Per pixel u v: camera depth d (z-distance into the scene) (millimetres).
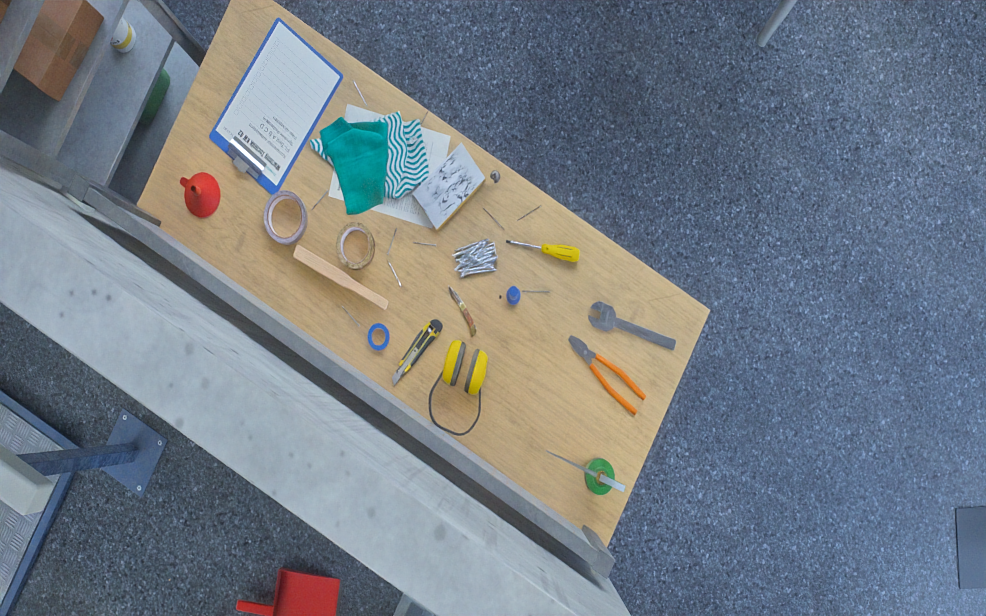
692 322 3471
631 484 3449
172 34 3407
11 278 2151
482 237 3481
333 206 3485
